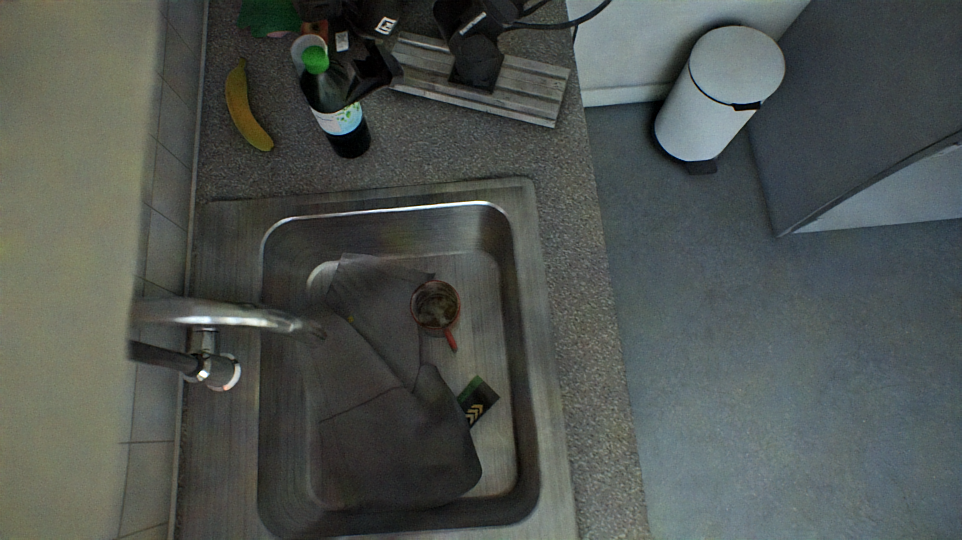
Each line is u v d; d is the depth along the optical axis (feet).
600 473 2.229
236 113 2.674
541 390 2.324
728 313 5.364
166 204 2.424
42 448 0.480
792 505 4.865
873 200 4.585
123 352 0.590
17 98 0.493
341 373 2.932
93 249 0.556
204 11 2.963
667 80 5.762
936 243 5.462
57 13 0.554
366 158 2.682
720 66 4.700
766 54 4.709
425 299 2.967
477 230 2.869
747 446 5.015
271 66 2.859
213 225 2.613
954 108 3.729
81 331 0.530
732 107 4.774
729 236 5.581
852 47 4.407
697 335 5.319
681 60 5.451
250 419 2.349
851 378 5.140
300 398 2.847
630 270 5.532
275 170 2.687
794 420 5.058
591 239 2.510
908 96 3.977
